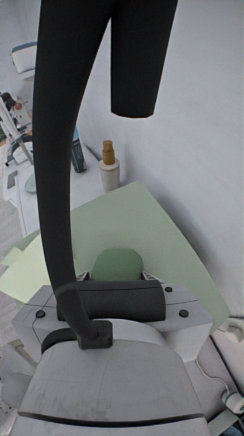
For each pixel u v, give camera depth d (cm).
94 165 51.2
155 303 7.2
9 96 49.5
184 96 11.0
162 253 21.6
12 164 68.2
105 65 14.9
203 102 9.9
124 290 7.6
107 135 35.6
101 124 34.2
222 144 11.9
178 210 28.2
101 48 11.5
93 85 22.9
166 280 20.3
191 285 20.1
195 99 10.3
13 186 60.8
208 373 33.2
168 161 22.4
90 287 7.7
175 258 21.4
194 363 34.9
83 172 49.3
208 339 37.6
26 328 6.0
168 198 29.1
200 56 5.4
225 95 7.3
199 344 7.1
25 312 6.8
